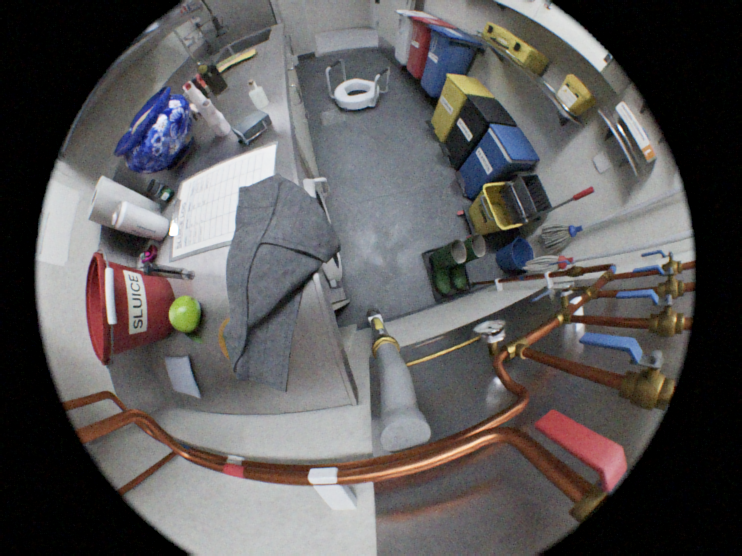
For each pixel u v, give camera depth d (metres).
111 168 0.172
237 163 0.339
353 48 1.513
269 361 0.302
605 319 0.131
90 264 0.115
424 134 1.330
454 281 1.179
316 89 1.401
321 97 1.384
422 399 0.269
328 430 0.245
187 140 0.311
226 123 0.335
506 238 1.247
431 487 0.102
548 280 0.551
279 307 0.308
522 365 0.238
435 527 0.055
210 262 0.323
